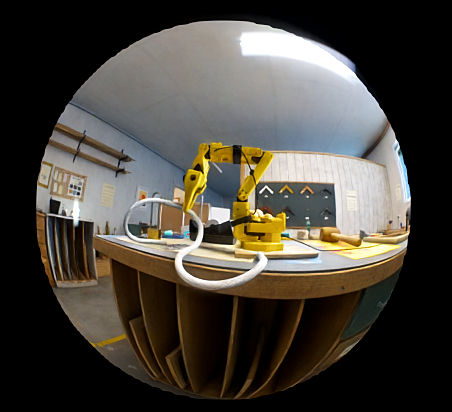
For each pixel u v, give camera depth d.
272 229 0.334
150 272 0.247
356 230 1.568
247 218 0.331
